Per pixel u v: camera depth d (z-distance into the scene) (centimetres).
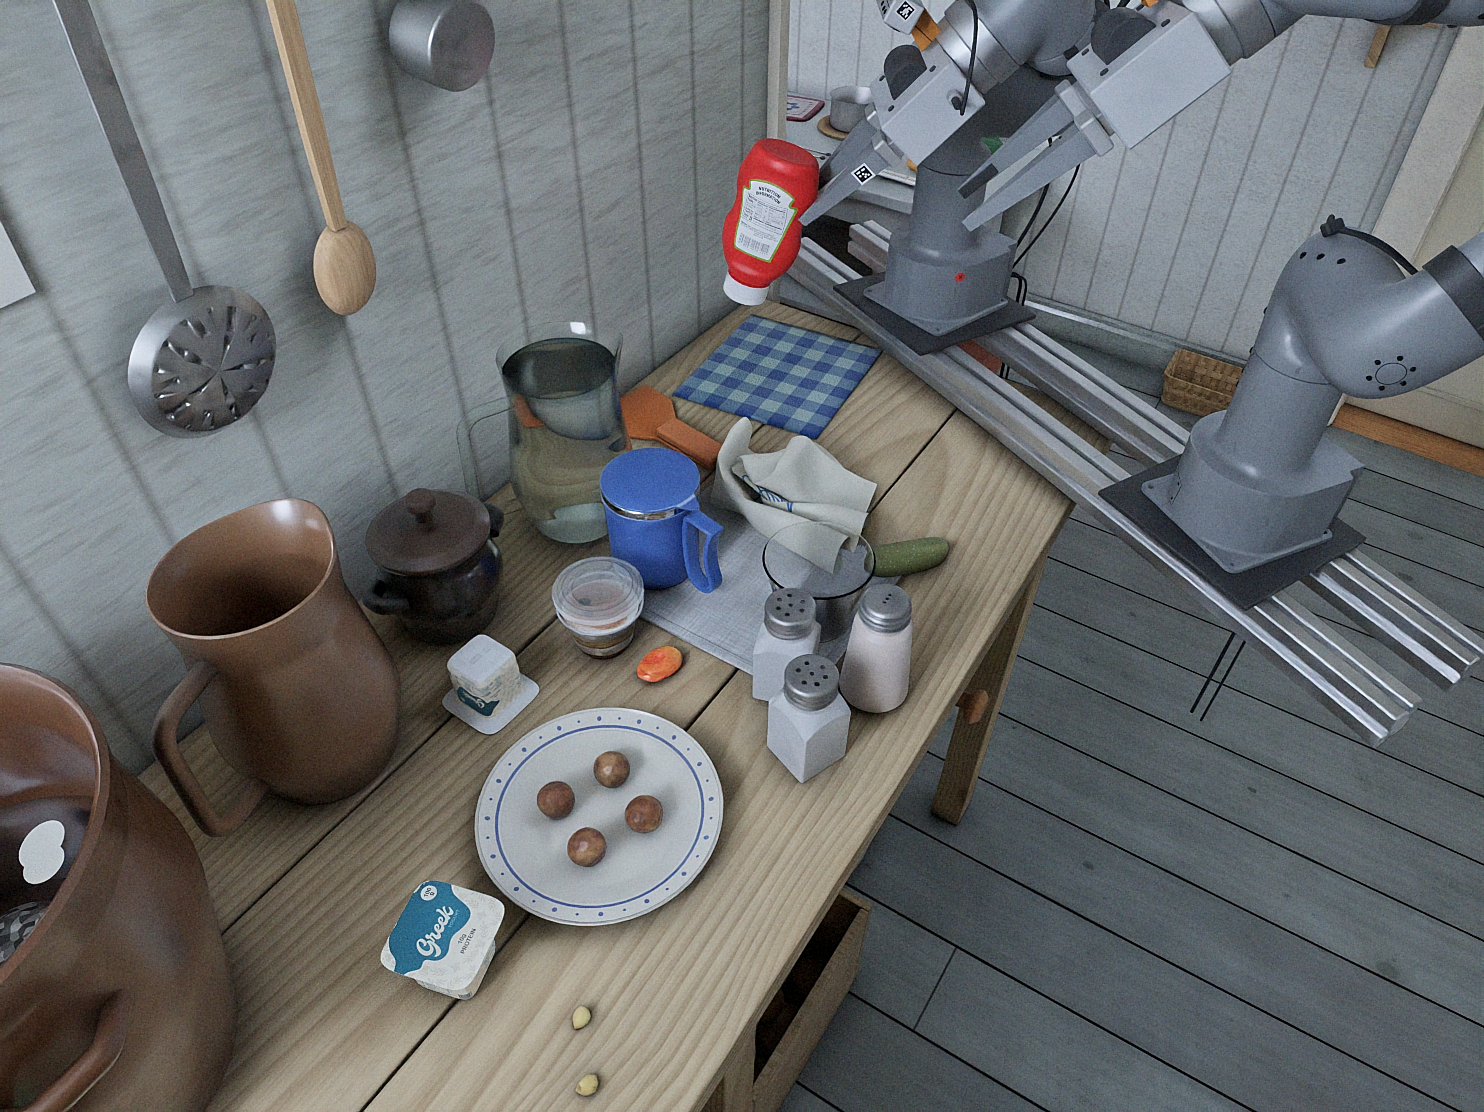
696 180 107.0
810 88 270.6
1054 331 271.7
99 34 48.9
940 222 107.0
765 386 111.5
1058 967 142.7
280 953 63.1
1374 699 74.5
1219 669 184.9
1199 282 242.7
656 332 112.1
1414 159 198.7
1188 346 253.0
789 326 121.1
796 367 114.5
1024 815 161.6
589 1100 57.0
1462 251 58.6
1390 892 150.9
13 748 52.9
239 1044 58.7
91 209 55.0
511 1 75.4
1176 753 170.8
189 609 64.3
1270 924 147.3
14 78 48.7
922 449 104.2
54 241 53.9
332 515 80.8
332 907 65.6
